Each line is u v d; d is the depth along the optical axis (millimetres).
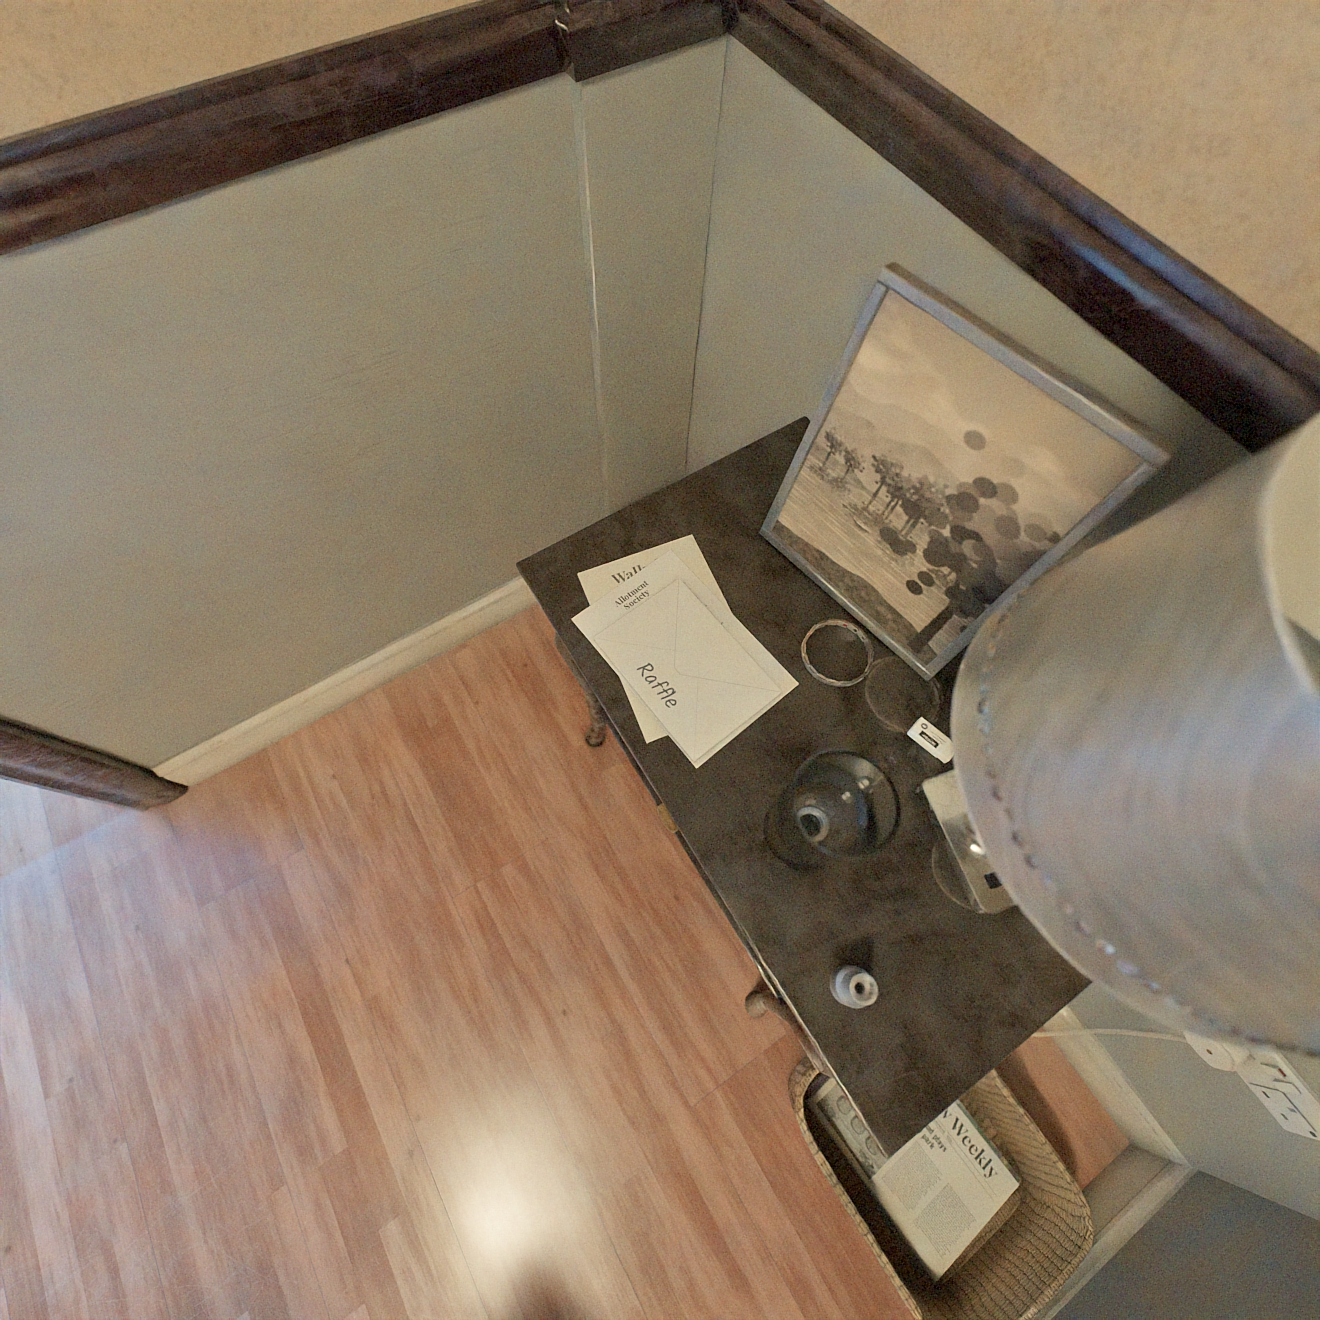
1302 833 225
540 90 643
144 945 1150
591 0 577
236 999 1118
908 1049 536
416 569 1134
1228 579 245
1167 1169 958
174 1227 994
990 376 475
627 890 1194
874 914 577
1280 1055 701
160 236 572
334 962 1142
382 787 1266
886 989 553
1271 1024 292
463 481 1024
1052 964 562
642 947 1156
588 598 699
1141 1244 894
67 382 622
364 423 839
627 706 653
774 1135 1047
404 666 1338
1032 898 353
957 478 534
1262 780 231
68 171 495
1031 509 502
